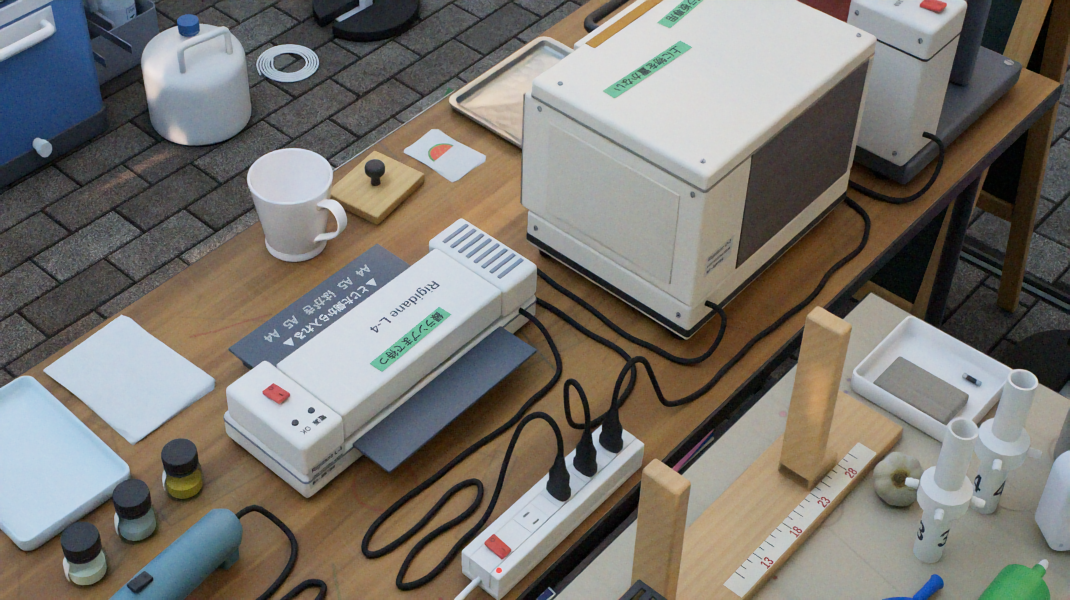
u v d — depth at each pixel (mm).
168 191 3038
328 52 3378
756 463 1528
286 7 3500
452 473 1537
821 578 1447
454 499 1513
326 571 1451
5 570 1451
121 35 3260
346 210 1826
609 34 1673
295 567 1454
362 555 1464
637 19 1695
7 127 2981
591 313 1702
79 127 3110
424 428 1532
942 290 2153
